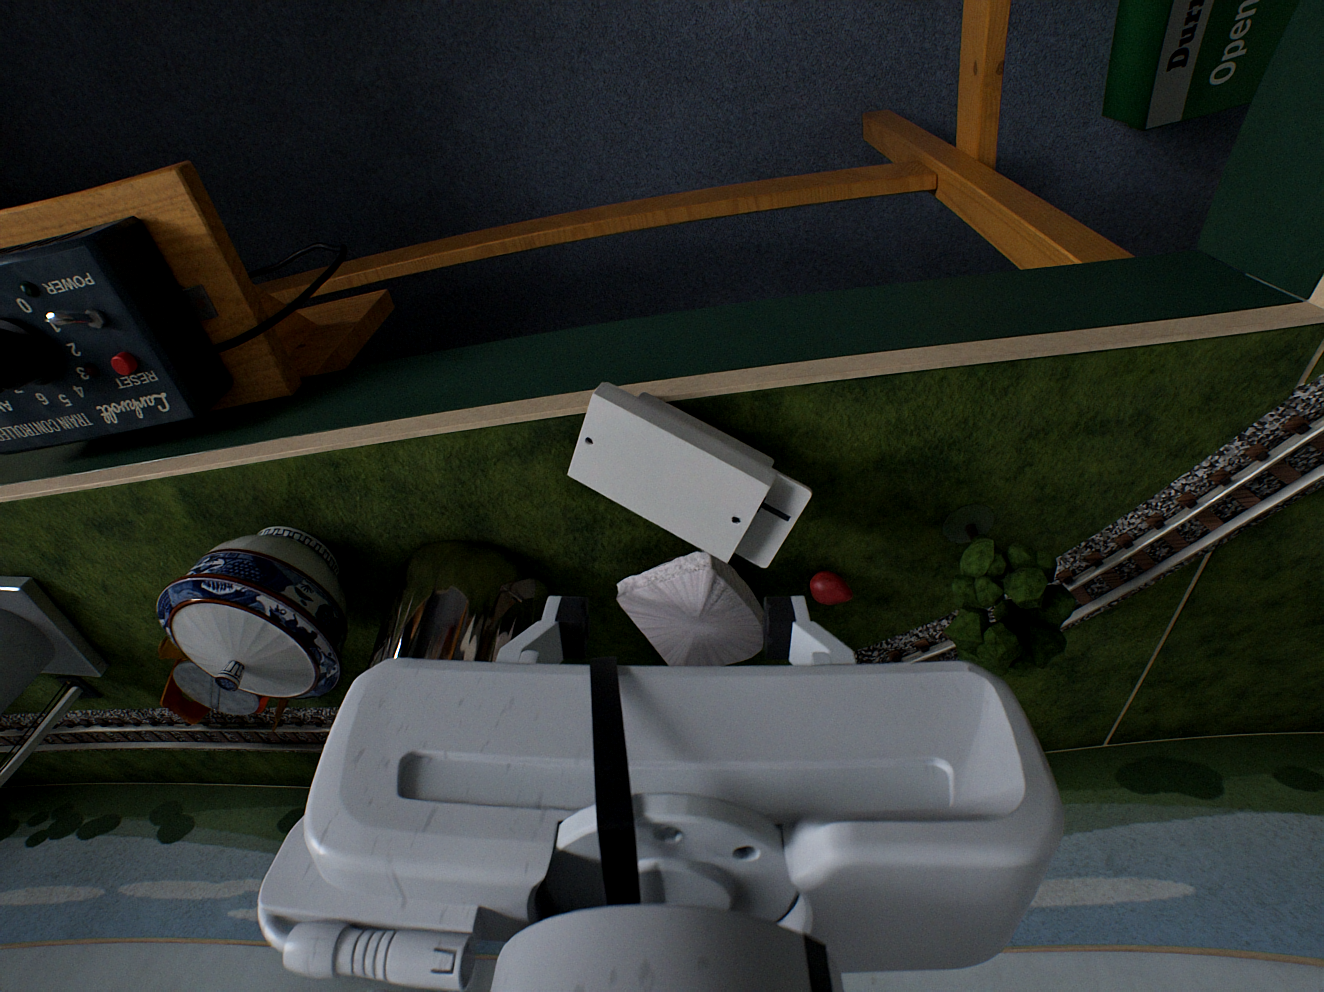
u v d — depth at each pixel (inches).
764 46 36.98
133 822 27.38
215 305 16.36
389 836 5.79
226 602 14.16
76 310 14.39
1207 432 13.85
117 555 18.43
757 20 36.10
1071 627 18.12
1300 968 17.85
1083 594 17.12
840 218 43.36
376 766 6.54
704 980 4.00
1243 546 15.99
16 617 19.74
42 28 37.61
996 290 15.34
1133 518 15.44
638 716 7.12
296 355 20.73
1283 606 17.38
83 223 15.01
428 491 16.11
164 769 27.86
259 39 37.43
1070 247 18.51
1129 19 33.71
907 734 6.65
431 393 16.44
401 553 17.54
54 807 28.80
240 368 17.57
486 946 21.23
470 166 42.32
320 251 46.31
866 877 5.16
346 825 5.89
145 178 14.28
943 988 18.76
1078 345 12.84
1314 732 21.36
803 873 5.31
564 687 7.54
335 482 16.08
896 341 14.22
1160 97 33.17
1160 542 15.86
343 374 18.65
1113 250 17.88
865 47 36.60
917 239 43.84
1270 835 19.30
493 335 50.28
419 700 7.40
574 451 14.03
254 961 22.95
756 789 6.30
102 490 16.73
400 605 15.46
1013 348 13.18
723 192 30.50
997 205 22.44
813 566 17.07
